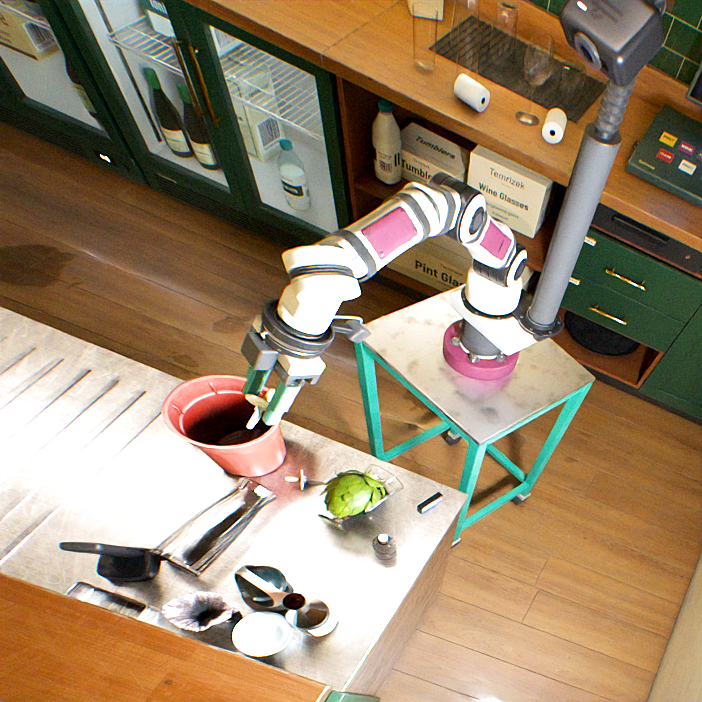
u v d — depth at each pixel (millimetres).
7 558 838
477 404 1183
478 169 1782
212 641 869
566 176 1531
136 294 2006
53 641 663
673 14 1553
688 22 1558
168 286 2052
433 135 1877
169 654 690
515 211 1884
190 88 1659
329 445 1043
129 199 2146
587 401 2372
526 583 1988
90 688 655
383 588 970
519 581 1984
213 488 957
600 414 2364
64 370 965
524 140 1527
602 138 713
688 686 1701
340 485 906
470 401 1181
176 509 928
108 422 949
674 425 2451
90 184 2125
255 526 952
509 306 1035
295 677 717
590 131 712
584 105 1660
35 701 637
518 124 1546
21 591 673
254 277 2164
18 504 867
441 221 623
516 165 1770
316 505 993
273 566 935
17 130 2129
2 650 647
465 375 1198
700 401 2270
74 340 989
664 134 1593
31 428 916
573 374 1283
